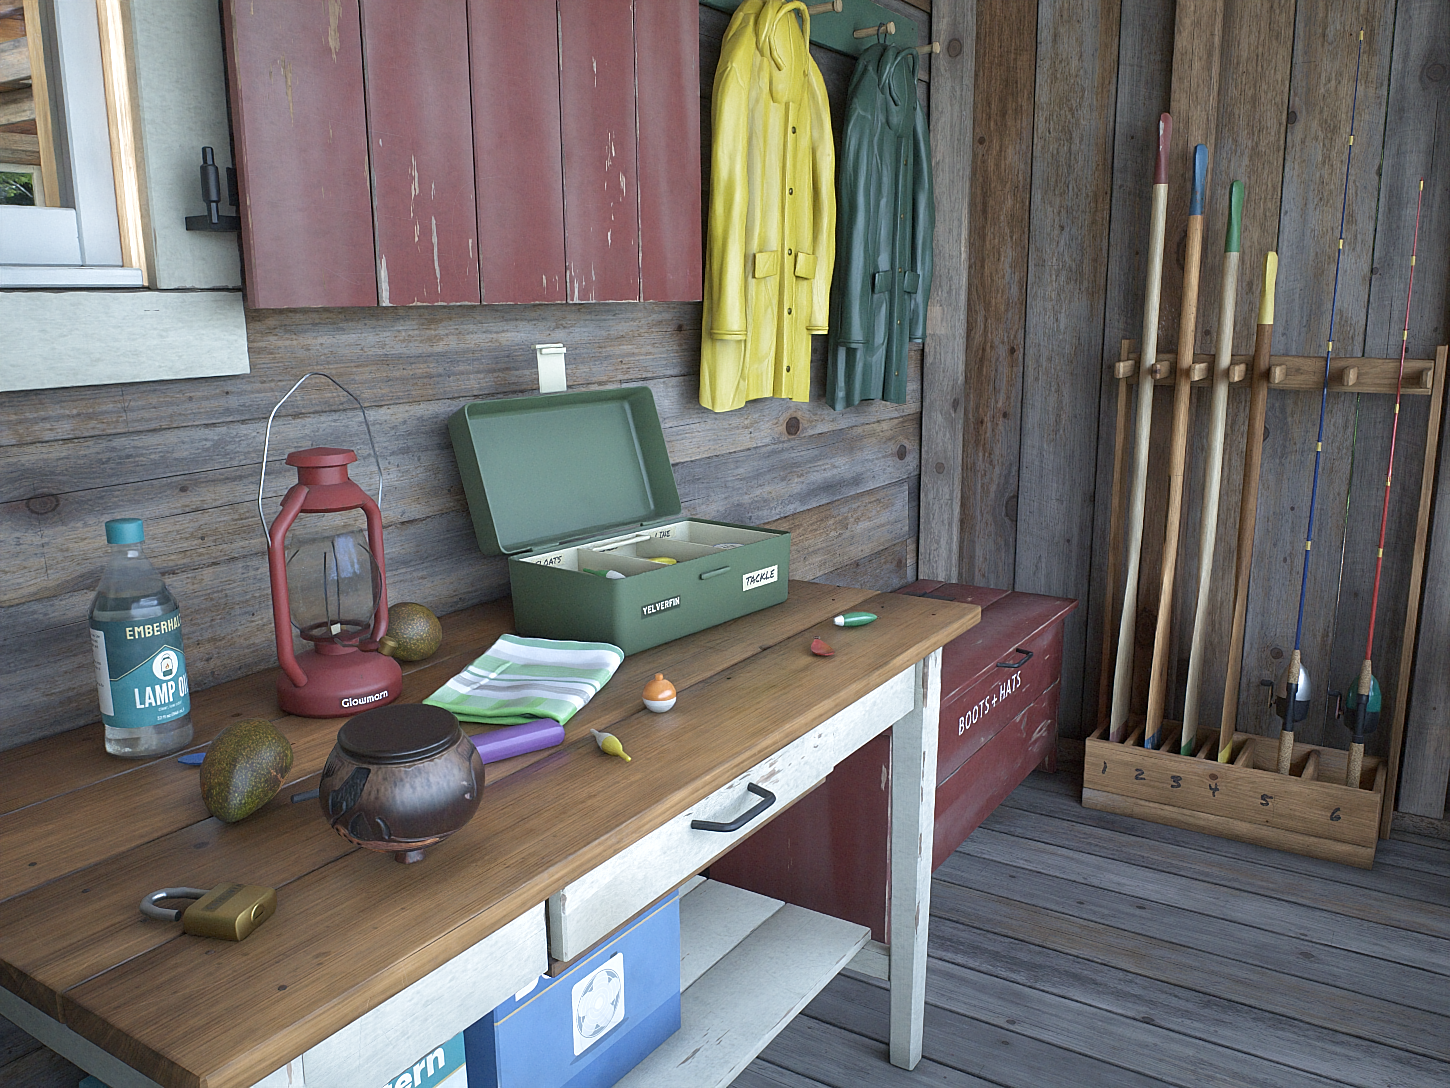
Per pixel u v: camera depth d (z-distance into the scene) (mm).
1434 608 2488
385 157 1373
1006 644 2494
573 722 1248
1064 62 2759
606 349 1945
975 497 3081
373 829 870
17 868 930
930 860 1767
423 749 882
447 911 864
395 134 1381
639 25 1725
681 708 1289
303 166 1282
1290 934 2191
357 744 884
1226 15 2556
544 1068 1356
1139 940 2179
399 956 805
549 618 1526
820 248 2261
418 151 1412
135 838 983
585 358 1901
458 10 1438
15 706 1197
